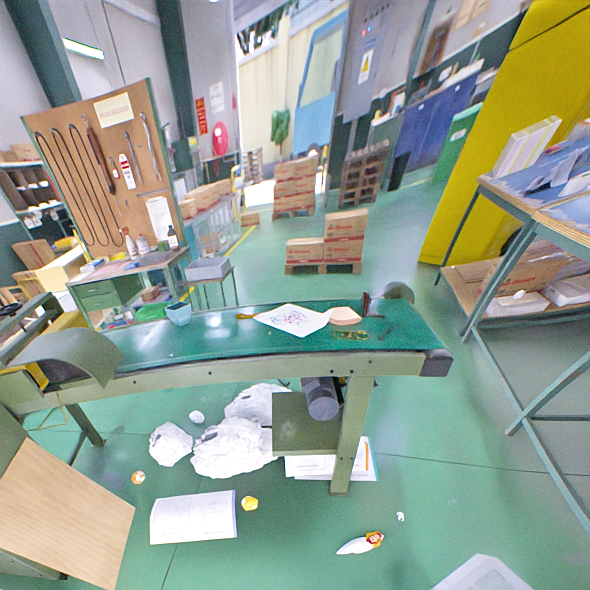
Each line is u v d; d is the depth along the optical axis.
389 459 1.648
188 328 1.169
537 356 1.999
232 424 1.594
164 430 1.791
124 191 2.163
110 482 1.879
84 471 1.985
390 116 6.263
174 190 2.082
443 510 1.409
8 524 1.067
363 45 6.433
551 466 1.285
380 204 5.808
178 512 1.607
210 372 0.983
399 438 1.727
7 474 1.108
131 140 1.948
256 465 1.644
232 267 2.443
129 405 2.350
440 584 0.826
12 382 0.989
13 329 2.643
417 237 4.092
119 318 3.051
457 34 6.370
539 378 1.858
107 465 1.977
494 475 1.470
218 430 1.611
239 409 1.912
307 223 5.761
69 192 2.267
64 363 0.993
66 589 1.477
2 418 1.091
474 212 2.873
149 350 1.106
